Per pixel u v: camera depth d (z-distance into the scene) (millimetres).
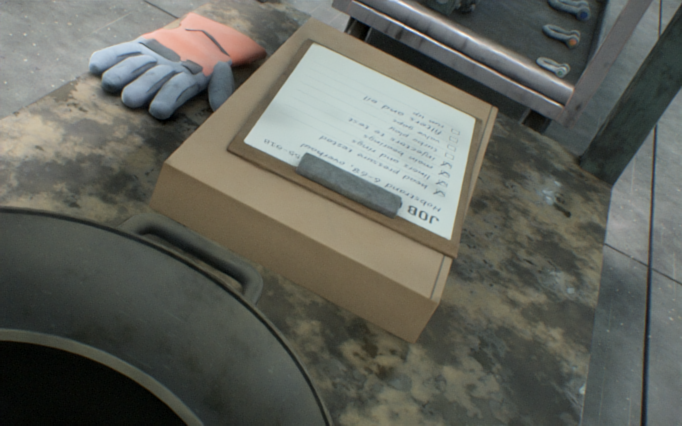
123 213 810
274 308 781
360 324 805
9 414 595
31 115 879
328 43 1140
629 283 1558
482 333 860
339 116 984
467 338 845
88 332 661
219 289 629
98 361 658
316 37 1141
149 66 993
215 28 1128
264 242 808
